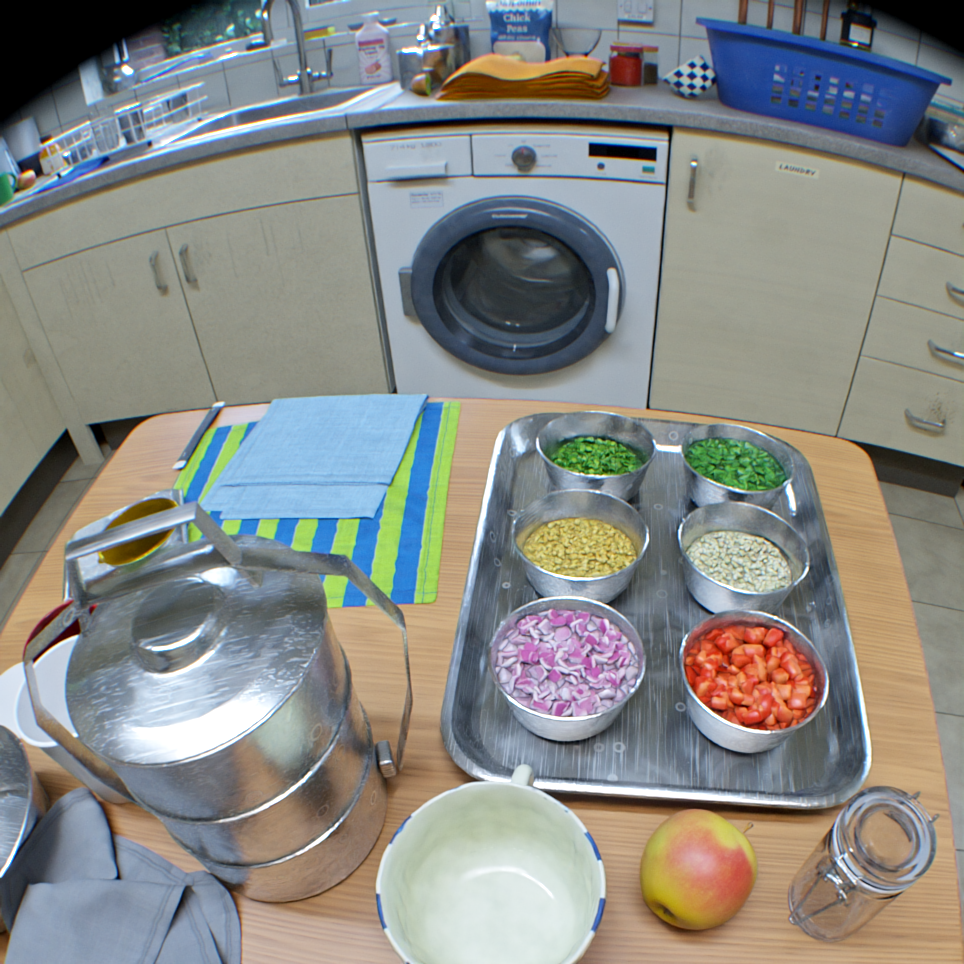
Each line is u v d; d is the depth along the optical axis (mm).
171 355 1512
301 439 609
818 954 390
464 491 571
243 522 563
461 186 1139
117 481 610
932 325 1221
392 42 1149
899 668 483
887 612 508
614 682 432
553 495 505
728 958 391
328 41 1130
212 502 577
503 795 366
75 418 1676
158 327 1432
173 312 1396
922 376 1343
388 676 484
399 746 413
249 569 268
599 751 453
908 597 517
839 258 1145
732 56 832
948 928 393
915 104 810
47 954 357
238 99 1269
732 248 1184
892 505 1657
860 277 1171
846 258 1141
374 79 1190
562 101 929
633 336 1432
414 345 1509
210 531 249
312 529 554
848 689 453
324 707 314
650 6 995
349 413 626
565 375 1550
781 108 914
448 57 1022
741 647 445
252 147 1024
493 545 526
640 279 1301
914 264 1105
